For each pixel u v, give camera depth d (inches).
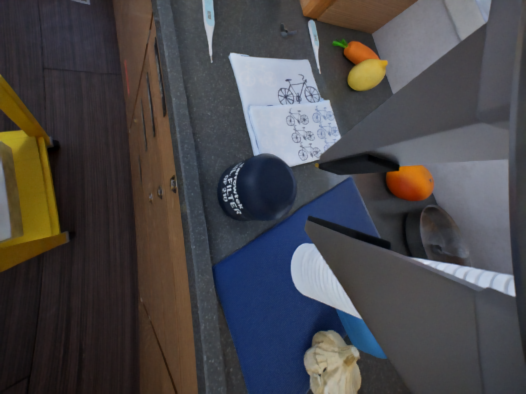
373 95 22.42
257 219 10.32
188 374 13.34
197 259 10.33
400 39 23.58
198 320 9.94
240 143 13.80
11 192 27.37
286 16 19.56
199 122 12.93
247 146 13.98
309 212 14.55
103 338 35.77
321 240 2.94
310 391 11.71
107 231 39.09
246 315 11.09
